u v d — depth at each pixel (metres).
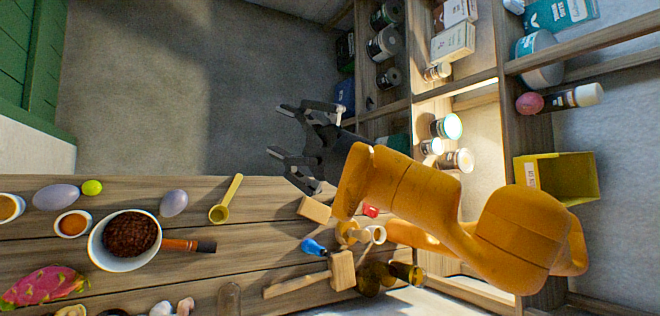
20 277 0.630
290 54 1.940
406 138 1.485
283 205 0.942
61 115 1.325
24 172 0.858
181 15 1.627
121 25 1.479
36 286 0.589
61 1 1.275
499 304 0.900
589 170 0.910
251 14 1.834
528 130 0.968
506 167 0.902
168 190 0.786
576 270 0.434
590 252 0.953
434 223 0.296
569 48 0.779
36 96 1.040
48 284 0.599
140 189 0.755
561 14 0.929
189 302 0.759
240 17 1.796
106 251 0.682
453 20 1.311
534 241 0.255
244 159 1.714
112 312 0.684
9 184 0.637
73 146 1.286
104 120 1.402
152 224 0.731
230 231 0.854
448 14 1.333
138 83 1.489
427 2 1.402
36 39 1.025
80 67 1.378
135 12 1.517
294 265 0.942
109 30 1.452
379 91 1.742
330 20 1.998
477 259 0.271
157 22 1.563
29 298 0.582
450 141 1.375
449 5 1.327
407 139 1.484
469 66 1.382
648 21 0.652
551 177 1.001
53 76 1.241
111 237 0.691
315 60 2.032
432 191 0.299
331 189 1.037
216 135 1.650
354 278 0.975
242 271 0.858
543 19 0.971
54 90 1.260
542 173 0.975
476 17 1.270
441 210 0.293
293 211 0.957
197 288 0.795
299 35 1.990
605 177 0.931
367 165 0.299
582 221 0.976
